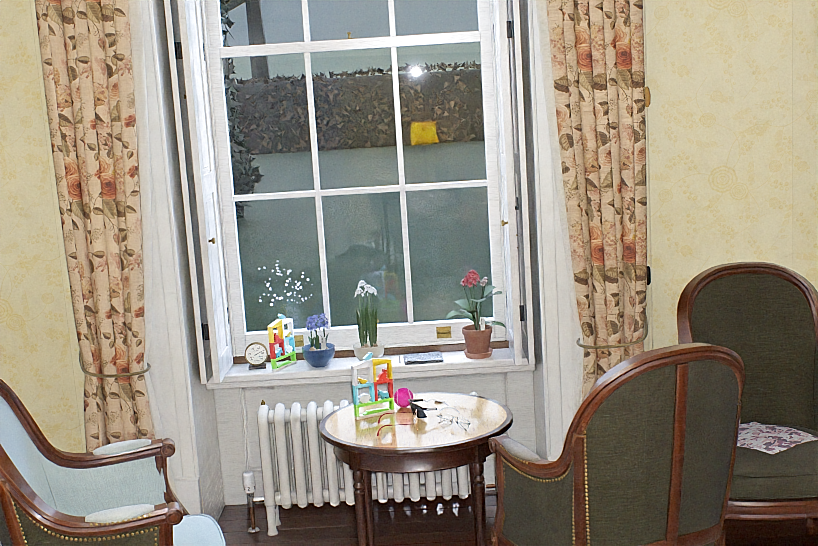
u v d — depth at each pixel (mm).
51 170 3968
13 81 3913
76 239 3839
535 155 3933
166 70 4010
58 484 3281
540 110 3912
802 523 4077
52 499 3273
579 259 3837
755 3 3854
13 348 4084
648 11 3860
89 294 3891
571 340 4047
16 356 4090
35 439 3255
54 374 4101
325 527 4320
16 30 3882
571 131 3758
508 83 3984
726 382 2935
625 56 3724
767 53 3884
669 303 4043
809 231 3994
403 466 3398
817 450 3570
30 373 4101
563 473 2964
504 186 4202
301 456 4220
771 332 3947
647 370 2799
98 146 3784
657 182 3965
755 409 3964
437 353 4426
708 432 2938
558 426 4115
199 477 4160
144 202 3851
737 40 3876
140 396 3943
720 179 3962
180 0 3938
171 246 4004
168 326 4055
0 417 3122
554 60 3716
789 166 3953
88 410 3950
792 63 3889
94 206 3818
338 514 4443
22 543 2827
